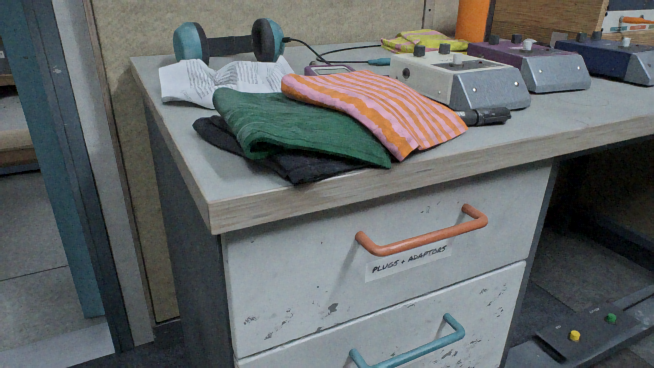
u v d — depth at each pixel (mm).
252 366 463
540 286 1441
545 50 700
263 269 417
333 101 417
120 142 928
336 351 513
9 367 1124
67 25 838
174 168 599
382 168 405
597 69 746
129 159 948
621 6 958
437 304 565
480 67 575
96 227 1005
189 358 1094
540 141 490
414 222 483
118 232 1045
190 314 816
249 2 927
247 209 358
